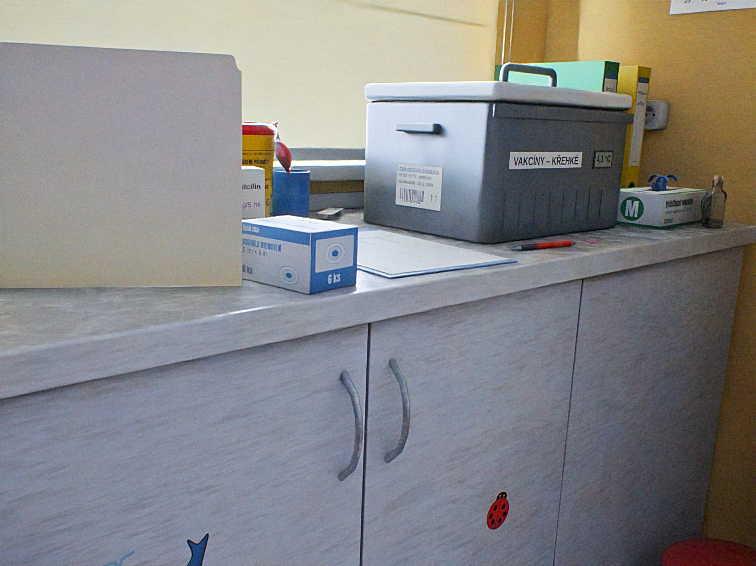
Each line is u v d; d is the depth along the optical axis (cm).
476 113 109.4
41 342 57.1
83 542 64.1
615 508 134.7
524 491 112.1
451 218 115.8
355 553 88.5
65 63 65.2
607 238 123.4
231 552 75.5
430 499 96.5
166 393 66.9
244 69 128.3
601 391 122.5
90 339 58.8
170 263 75.9
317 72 138.9
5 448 58.0
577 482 122.9
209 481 72.0
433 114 115.9
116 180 70.9
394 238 112.2
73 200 71.0
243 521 75.8
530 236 118.9
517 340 103.1
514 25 177.5
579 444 120.9
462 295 89.5
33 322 62.3
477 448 101.5
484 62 170.1
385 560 92.6
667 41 163.6
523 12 178.8
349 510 86.4
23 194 69.8
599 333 118.4
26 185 69.4
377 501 89.4
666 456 145.8
